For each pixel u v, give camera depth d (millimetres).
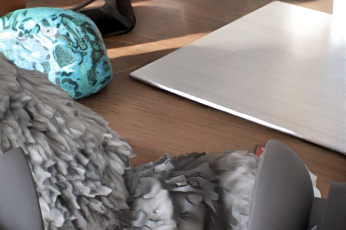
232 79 657
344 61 685
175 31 765
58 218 402
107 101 639
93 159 419
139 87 660
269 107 613
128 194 436
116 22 774
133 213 439
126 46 735
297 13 785
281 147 204
